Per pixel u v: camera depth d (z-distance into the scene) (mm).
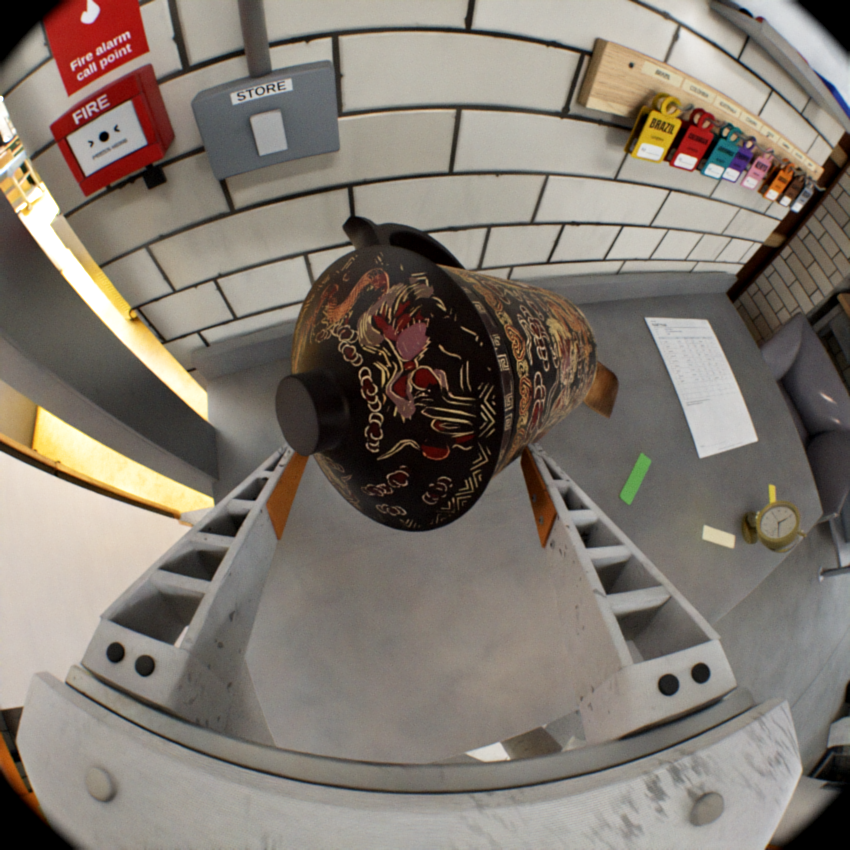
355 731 358
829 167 647
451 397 84
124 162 177
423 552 460
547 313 128
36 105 87
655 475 520
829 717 781
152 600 59
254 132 220
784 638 1120
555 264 560
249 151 239
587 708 54
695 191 425
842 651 1002
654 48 199
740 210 470
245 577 72
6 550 320
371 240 134
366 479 99
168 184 253
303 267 433
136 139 167
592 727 50
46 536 457
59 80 85
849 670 914
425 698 384
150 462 354
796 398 1092
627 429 547
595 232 501
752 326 1592
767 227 522
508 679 399
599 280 590
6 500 366
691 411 569
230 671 58
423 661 404
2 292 111
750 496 515
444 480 92
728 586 450
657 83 232
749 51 154
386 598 434
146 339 1549
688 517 495
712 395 588
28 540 395
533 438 121
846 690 838
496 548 467
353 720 364
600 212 460
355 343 87
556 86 262
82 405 219
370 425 88
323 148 263
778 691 987
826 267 956
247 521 79
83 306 213
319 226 382
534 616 434
